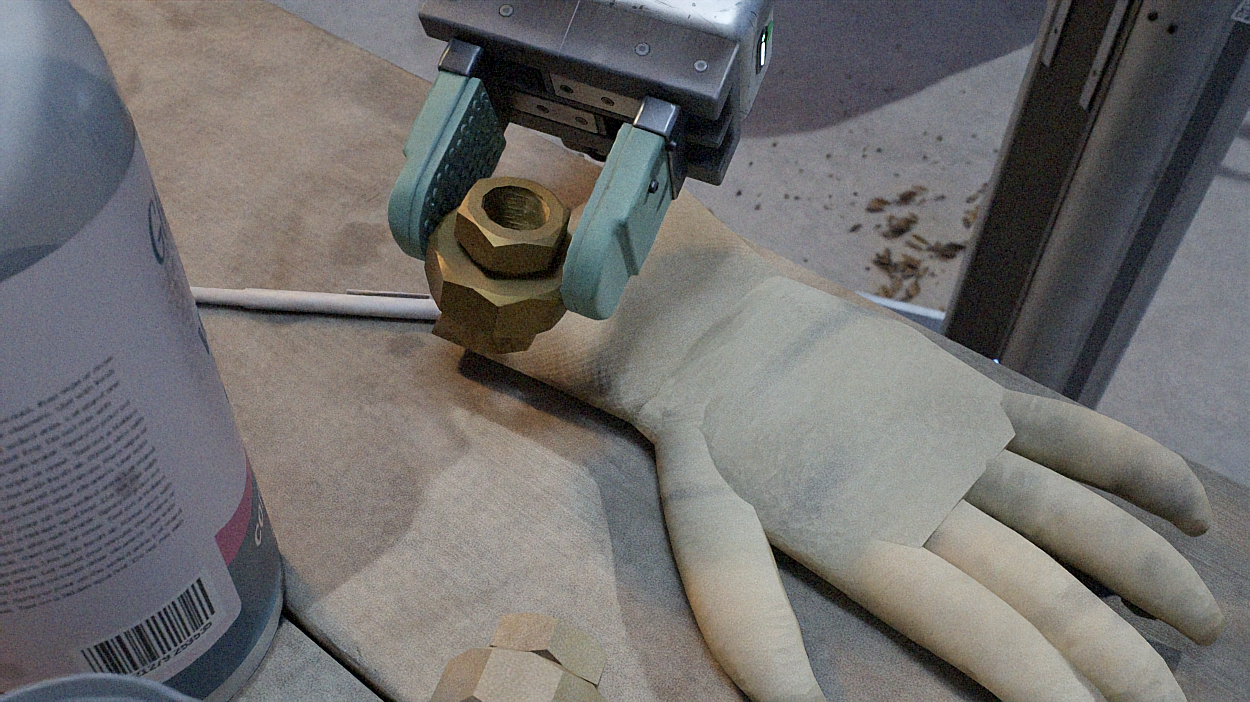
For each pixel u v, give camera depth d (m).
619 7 0.318
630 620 0.318
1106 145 0.784
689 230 0.408
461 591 0.323
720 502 0.327
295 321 0.401
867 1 2.347
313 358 0.389
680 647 0.312
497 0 0.322
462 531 0.338
